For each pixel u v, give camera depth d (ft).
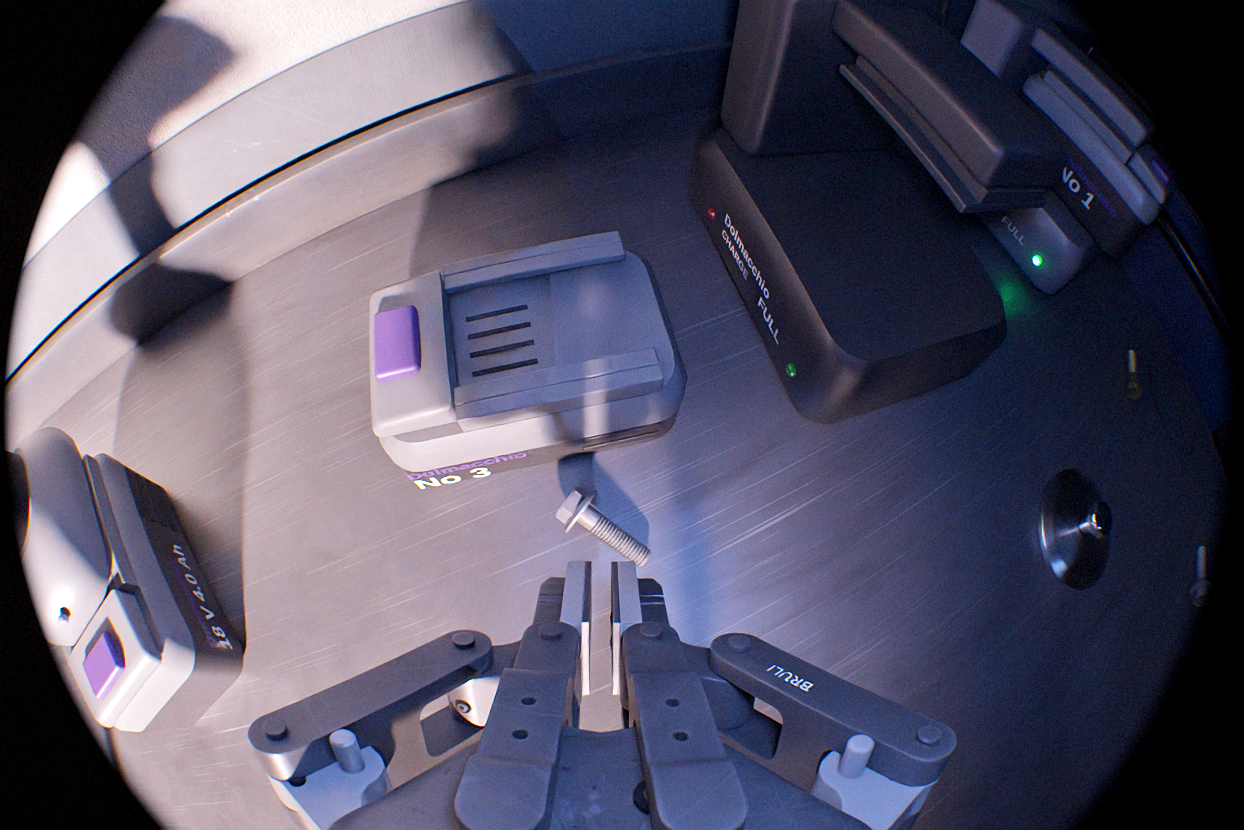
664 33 0.942
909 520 0.729
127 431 0.747
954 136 0.429
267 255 0.872
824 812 0.208
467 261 0.682
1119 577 0.676
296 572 0.677
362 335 0.827
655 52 0.898
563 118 0.951
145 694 0.421
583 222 0.920
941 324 0.668
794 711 0.302
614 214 0.929
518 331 0.680
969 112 0.398
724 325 0.845
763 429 0.780
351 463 0.744
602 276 0.715
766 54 0.588
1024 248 0.880
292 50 0.633
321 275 0.876
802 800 0.219
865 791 0.237
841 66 0.540
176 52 0.485
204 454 0.738
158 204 0.693
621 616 0.416
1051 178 0.426
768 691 0.319
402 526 0.713
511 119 0.901
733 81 0.693
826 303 0.671
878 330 0.658
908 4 0.514
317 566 0.683
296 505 0.716
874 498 0.742
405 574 0.687
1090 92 0.589
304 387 0.790
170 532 0.627
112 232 0.655
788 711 0.306
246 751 0.559
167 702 0.463
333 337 0.825
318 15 0.602
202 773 0.526
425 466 0.653
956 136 0.426
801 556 0.710
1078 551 0.676
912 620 0.672
